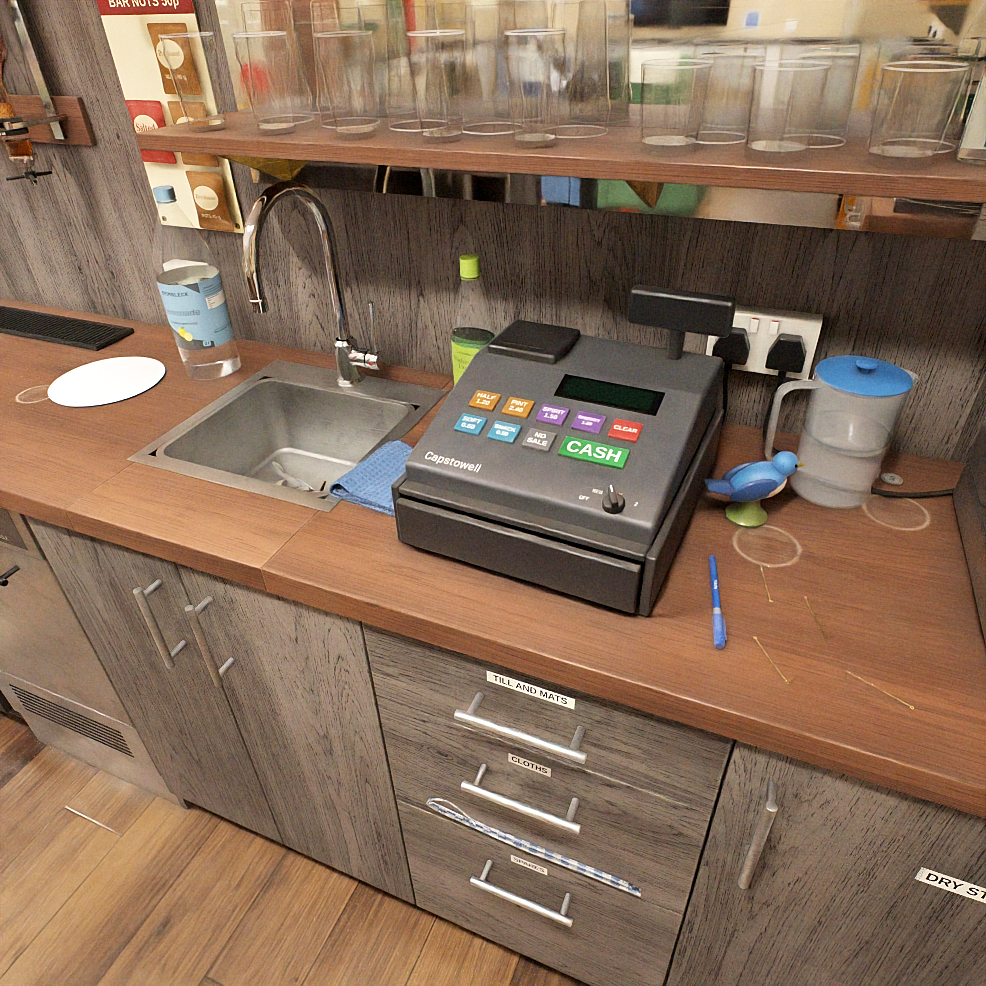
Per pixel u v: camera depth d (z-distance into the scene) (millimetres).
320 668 981
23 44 1251
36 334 1485
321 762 1144
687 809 826
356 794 1158
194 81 1158
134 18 1155
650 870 931
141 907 1430
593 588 784
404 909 1413
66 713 1537
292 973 1327
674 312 887
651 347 958
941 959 793
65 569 1126
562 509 783
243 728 1191
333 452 1337
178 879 1473
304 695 1042
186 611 955
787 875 820
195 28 1122
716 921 936
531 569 812
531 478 808
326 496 1008
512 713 859
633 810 870
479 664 831
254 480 1040
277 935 1381
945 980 811
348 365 1253
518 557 811
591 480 793
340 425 1294
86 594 1146
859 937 831
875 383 859
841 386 859
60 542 1081
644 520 748
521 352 936
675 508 808
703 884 899
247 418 1284
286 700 1073
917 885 741
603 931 1079
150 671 1213
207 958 1352
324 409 1290
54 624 1294
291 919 1404
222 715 1195
